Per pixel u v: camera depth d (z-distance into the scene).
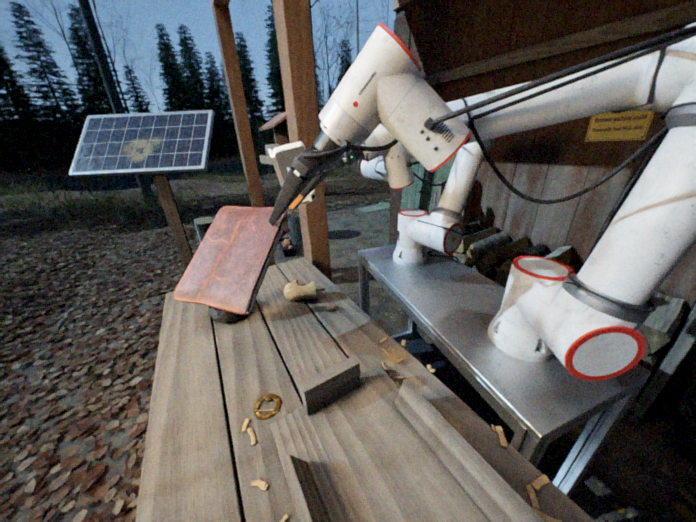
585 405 0.474
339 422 0.381
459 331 0.674
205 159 1.834
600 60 0.221
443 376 1.105
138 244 3.941
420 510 0.285
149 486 0.327
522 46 1.454
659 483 0.917
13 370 1.843
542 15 1.342
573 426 0.479
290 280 0.827
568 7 1.248
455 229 0.875
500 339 0.608
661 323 1.000
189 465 0.349
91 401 1.421
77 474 1.090
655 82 0.354
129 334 1.959
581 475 0.699
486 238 1.670
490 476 0.281
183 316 0.666
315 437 0.362
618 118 1.198
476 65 1.653
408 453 0.339
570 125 1.362
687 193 0.310
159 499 0.314
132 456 1.110
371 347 0.545
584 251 1.446
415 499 0.294
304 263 0.942
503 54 1.505
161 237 4.019
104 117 1.935
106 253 3.961
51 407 1.429
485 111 0.398
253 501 0.311
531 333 0.562
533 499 0.302
